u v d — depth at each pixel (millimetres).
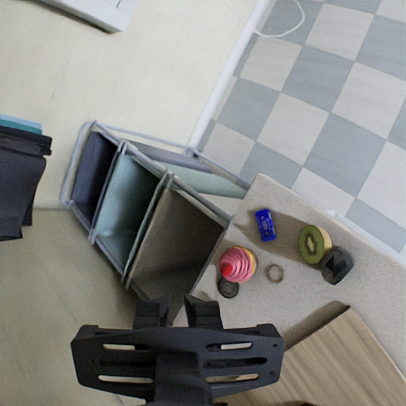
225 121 1618
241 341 174
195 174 1172
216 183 1197
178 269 1093
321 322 404
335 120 1222
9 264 810
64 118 1070
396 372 310
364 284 367
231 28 1395
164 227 912
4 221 748
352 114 1169
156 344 169
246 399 463
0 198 700
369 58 1099
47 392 515
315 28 1262
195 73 1422
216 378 524
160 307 215
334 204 1226
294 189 1353
